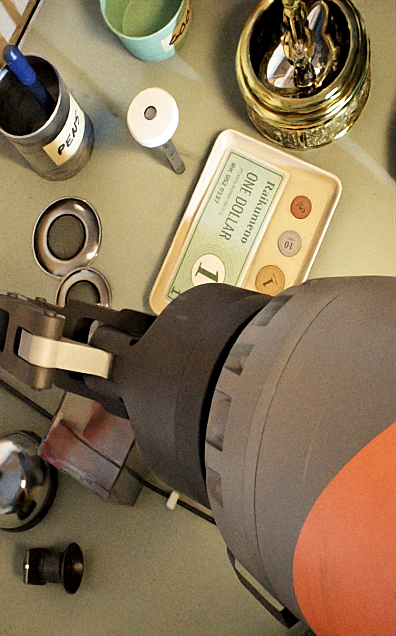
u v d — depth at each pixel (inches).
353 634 9.27
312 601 9.97
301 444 9.95
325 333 10.48
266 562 10.75
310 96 31.31
